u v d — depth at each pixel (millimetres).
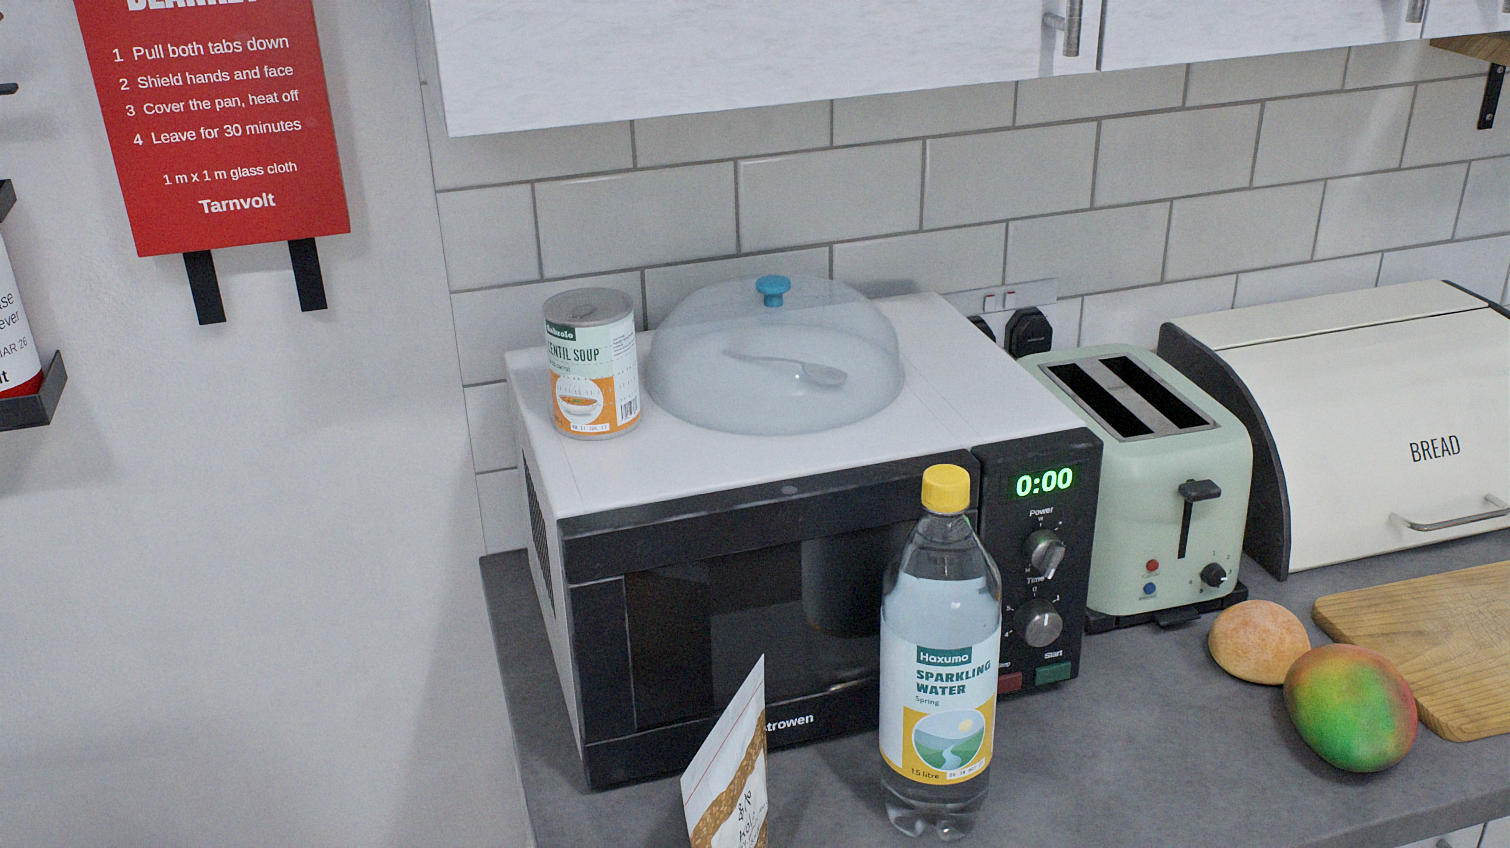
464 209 1247
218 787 1457
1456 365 1406
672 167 1290
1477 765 1097
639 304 1342
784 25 935
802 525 1026
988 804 1073
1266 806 1062
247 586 1361
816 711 1114
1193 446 1206
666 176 1290
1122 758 1116
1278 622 1190
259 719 1434
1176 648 1246
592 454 1075
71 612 1318
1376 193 1549
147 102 1095
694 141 1282
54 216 1154
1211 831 1040
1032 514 1088
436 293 1283
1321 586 1328
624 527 980
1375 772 1093
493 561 1410
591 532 975
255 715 1431
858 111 1318
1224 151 1464
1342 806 1060
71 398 1226
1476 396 1389
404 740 1501
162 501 1295
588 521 987
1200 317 1480
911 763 998
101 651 1346
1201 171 1466
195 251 1177
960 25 973
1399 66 1480
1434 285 1544
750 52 937
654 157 1278
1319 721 1070
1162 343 1478
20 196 1139
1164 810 1062
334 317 1264
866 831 1050
